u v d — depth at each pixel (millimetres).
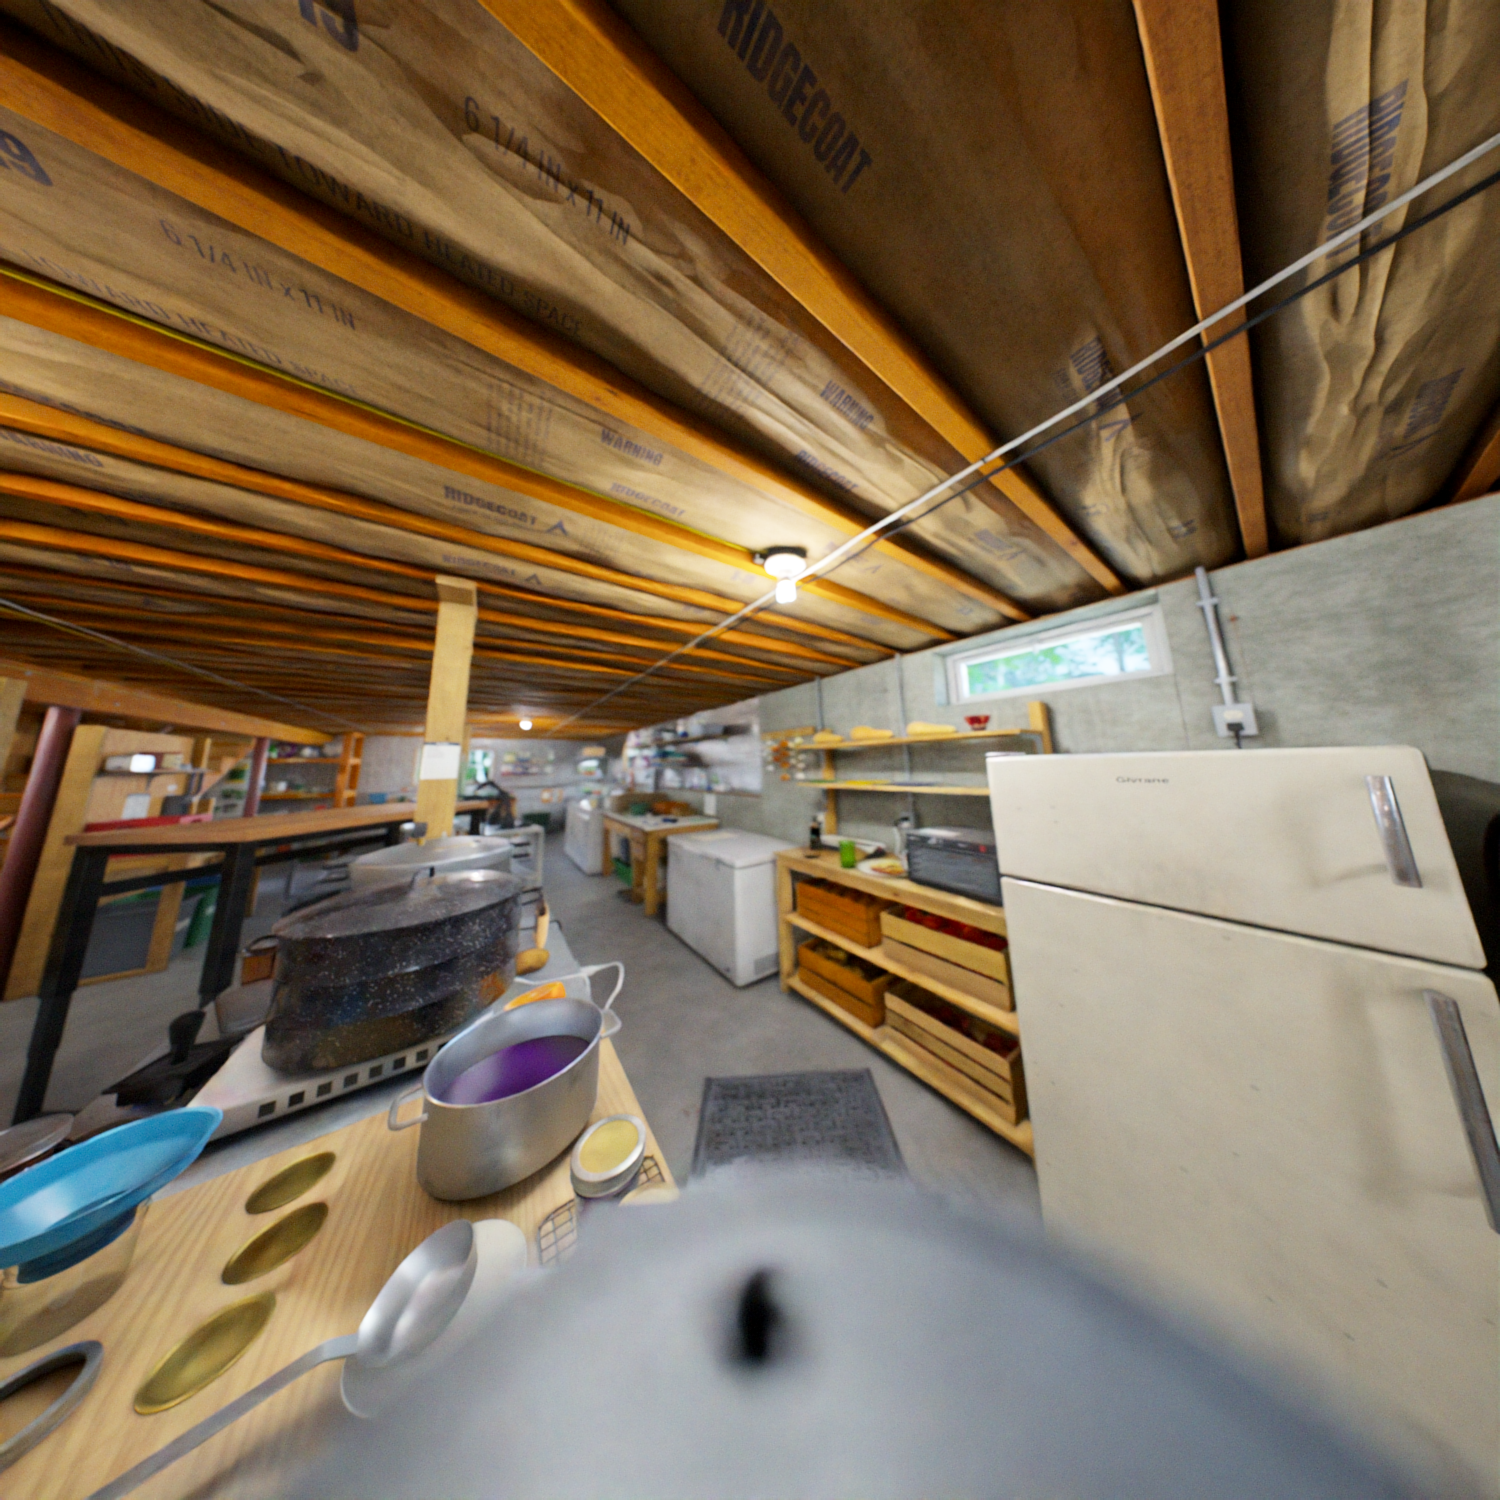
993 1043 1385
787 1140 1153
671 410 668
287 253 456
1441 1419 499
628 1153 397
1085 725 1373
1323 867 599
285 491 799
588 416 664
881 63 346
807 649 2067
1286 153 385
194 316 515
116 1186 386
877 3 319
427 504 834
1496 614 820
